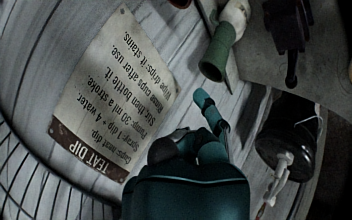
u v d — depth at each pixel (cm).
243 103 52.0
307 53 13.4
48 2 10.0
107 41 17.8
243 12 18.8
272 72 26.2
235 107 47.8
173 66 26.5
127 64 20.7
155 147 5.6
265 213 51.0
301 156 20.8
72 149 17.9
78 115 17.6
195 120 34.7
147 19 20.8
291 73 12.7
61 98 15.3
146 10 20.3
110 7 16.8
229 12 19.1
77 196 19.9
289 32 11.2
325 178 61.8
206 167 5.5
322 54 9.3
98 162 21.4
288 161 26.3
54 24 12.0
